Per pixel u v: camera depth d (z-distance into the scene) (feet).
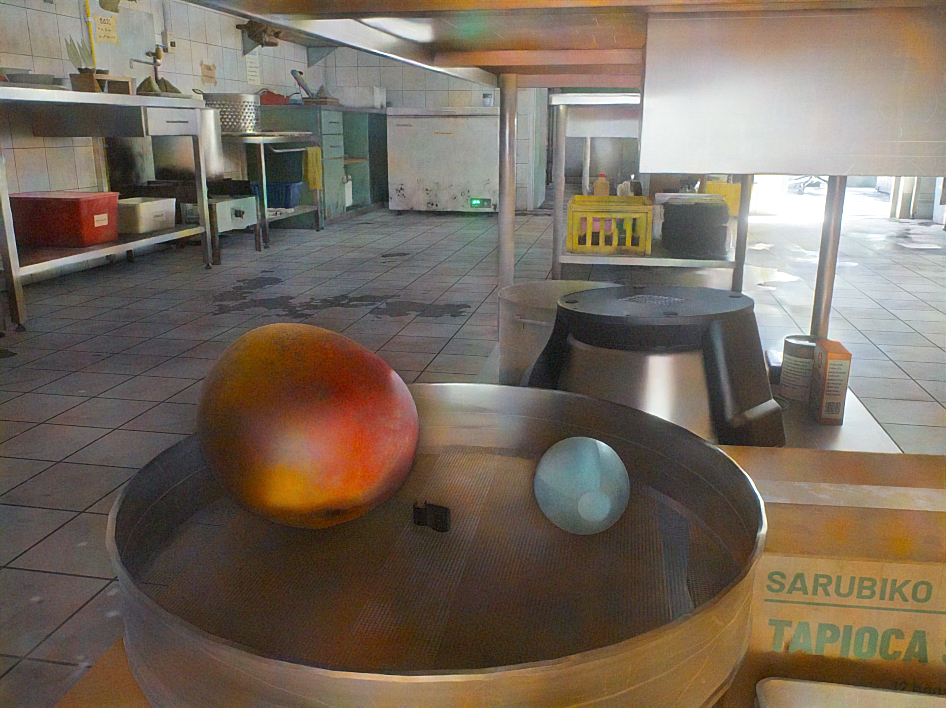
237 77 18.057
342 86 21.636
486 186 20.995
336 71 23.030
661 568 1.538
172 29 15.442
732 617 1.213
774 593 2.131
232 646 1.027
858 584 2.094
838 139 2.310
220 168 14.235
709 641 1.161
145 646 1.187
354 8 2.199
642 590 1.506
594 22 2.983
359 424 1.506
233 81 17.887
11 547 4.524
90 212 10.756
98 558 4.411
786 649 2.168
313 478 1.491
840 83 2.271
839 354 4.461
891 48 2.225
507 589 1.508
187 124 12.373
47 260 9.720
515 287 5.158
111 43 13.647
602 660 1.035
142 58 14.524
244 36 18.116
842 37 2.240
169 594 1.448
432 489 1.871
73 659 3.574
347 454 1.493
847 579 2.094
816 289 5.828
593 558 1.573
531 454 2.094
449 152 20.944
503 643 1.313
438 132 20.861
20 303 9.212
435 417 2.109
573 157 31.952
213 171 14.053
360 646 1.337
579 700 1.038
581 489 1.533
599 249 10.668
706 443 1.694
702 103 2.353
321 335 1.635
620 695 1.064
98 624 3.826
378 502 1.633
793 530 2.211
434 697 0.995
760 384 3.400
